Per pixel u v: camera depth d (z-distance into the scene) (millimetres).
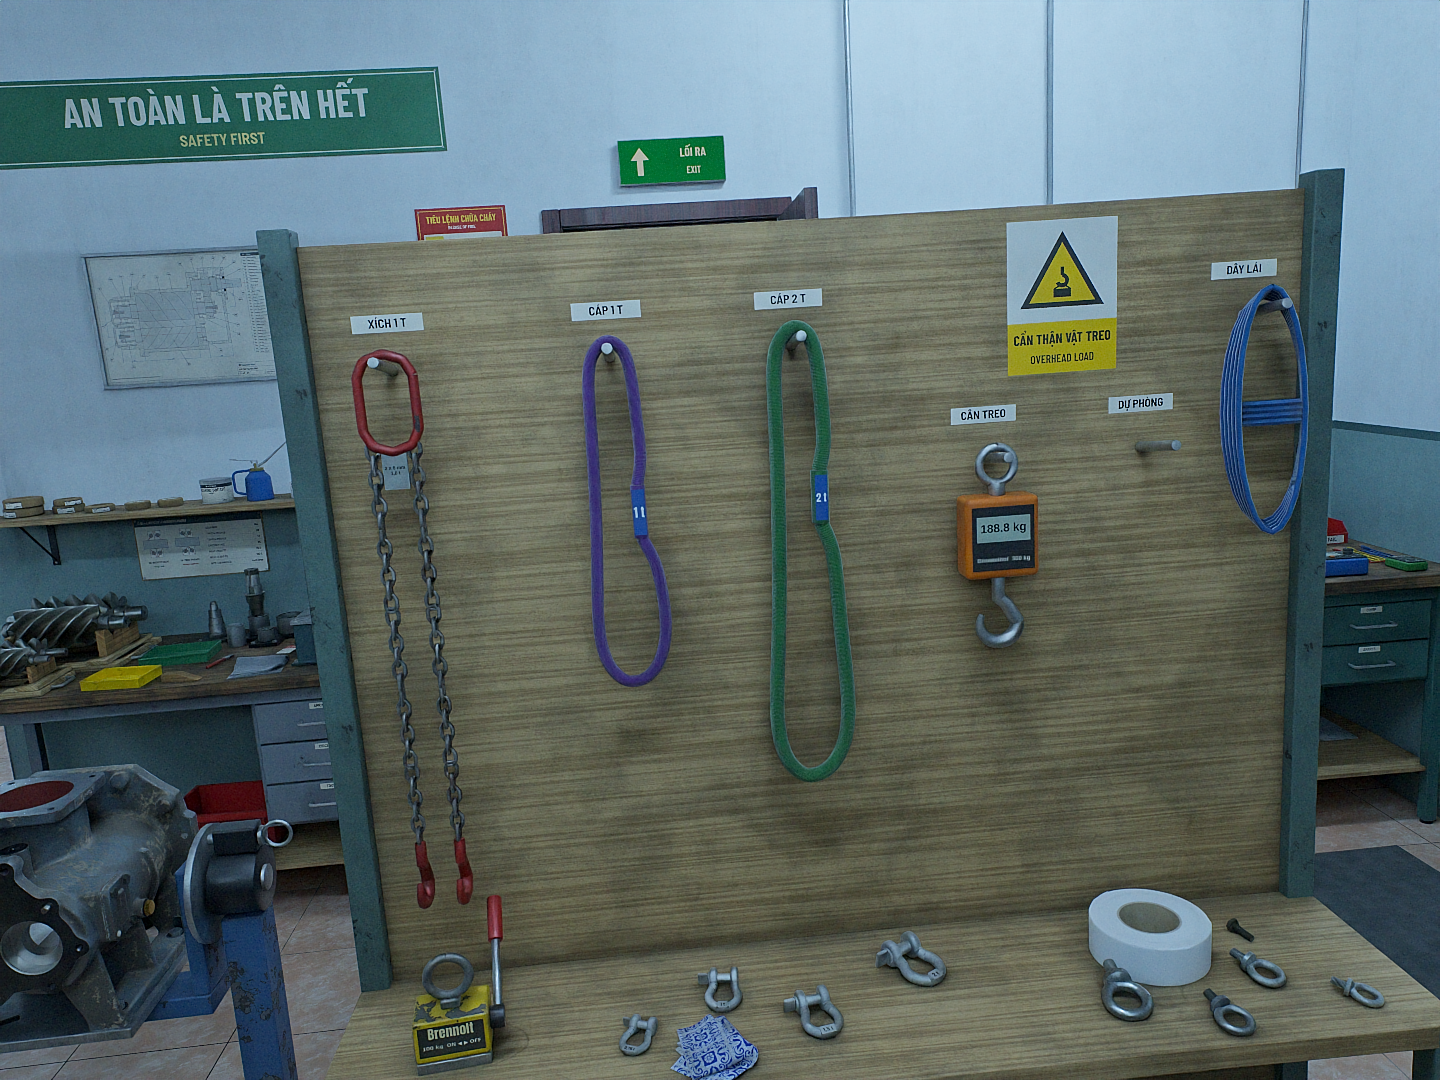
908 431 1464
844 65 3633
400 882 1525
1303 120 3788
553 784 1517
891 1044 1344
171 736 3870
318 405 1397
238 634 3574
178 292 3594
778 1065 1319
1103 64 3699
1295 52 3744
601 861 1544
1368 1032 1319
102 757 3864
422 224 3615
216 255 3582
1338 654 3456
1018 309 1445
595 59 3567
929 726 1546
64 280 3564
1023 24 3655
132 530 3728
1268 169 3810
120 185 3525
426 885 1480
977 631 1467
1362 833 3554
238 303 3615
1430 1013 1348
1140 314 1460
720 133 3641
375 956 1519
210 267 3588
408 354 1394
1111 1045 1319
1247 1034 1319
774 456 1399
